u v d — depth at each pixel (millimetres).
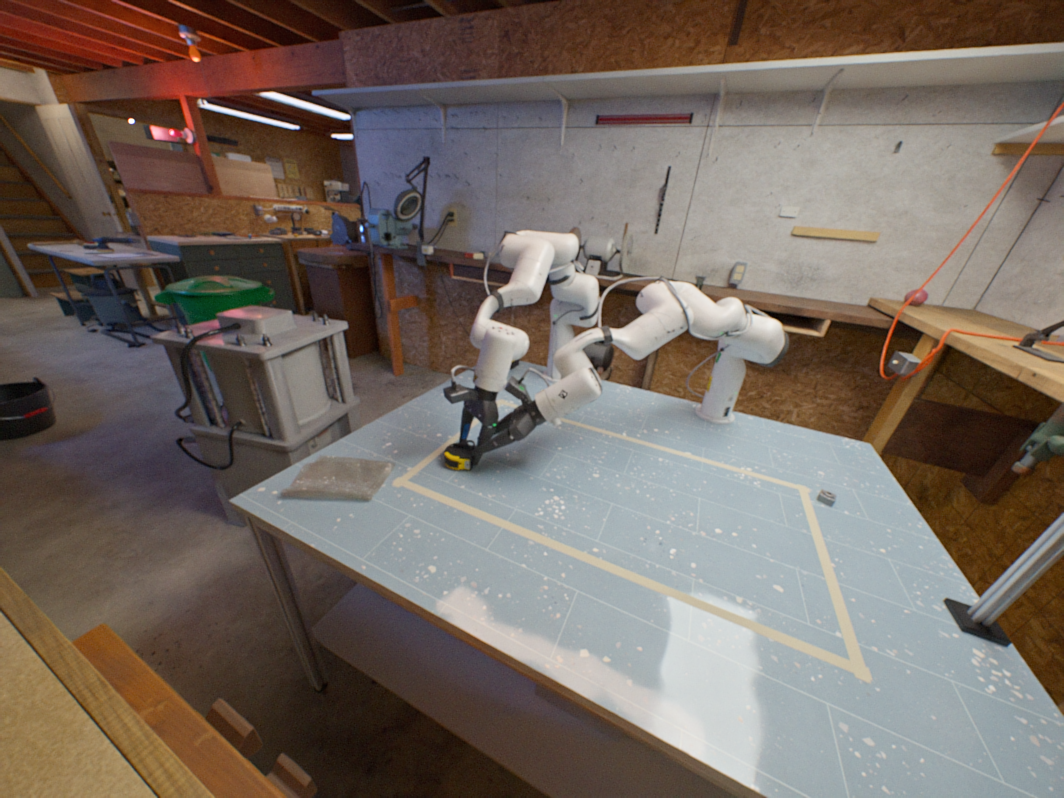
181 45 3106
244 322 1278
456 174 2466
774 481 938
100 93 3904
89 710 294
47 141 4532
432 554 662
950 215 1584
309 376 1425
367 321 3403
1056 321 1262
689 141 1868
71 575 1334
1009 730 485
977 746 467
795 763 438
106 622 1202
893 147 1579
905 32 1448
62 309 3754
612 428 1117
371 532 696
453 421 1082
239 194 4044
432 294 2939
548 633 552
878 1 1447
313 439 1538
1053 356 935
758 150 1769
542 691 894
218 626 1217
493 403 846
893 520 840
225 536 1535
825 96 1582
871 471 1014
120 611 1236
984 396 1472
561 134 2095
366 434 987
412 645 997
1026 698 522
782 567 696
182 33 2550
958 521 1427
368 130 2620
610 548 705
